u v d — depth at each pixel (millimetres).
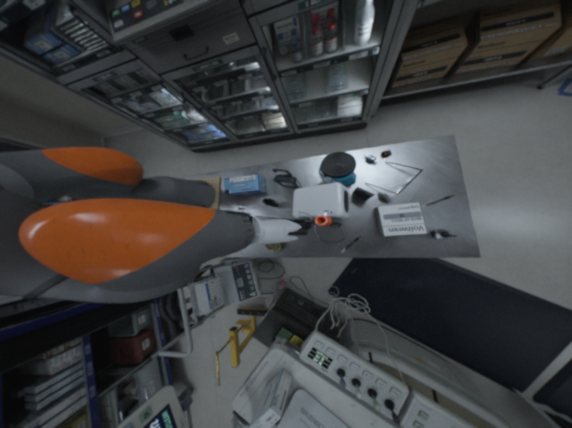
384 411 607
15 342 968
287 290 1446
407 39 1048
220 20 675
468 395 900
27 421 957
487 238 1198
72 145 2127
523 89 1226
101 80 945
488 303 1153
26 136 1794
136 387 1408
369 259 1374
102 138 2477
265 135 1558
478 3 1018
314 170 693
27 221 121
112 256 134
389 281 1322
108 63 847
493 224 1196
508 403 1089
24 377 1244
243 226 239
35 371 1099
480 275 1185
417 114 1396
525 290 1119
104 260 132
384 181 619
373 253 605
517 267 1141
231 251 235
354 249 623
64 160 354
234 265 1259
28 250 120
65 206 133
